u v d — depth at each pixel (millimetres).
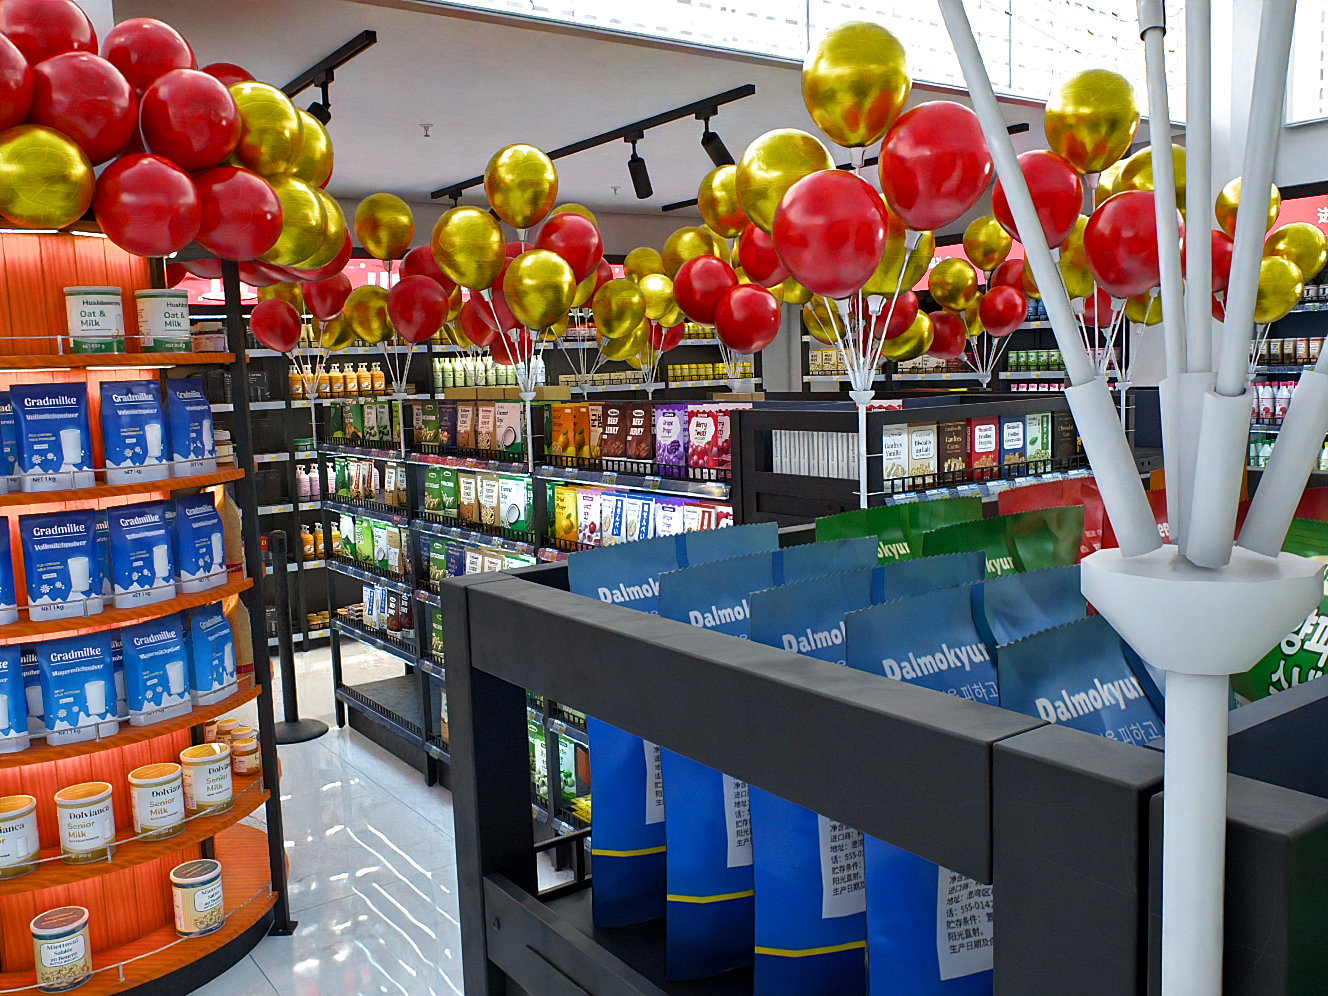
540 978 594
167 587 2973
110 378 2995
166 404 3003
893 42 2250
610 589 643
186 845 2992
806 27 4446
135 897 3101
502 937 627
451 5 3528
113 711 2867
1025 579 518
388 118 5006
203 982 3101
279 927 3376
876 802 380
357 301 4328
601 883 647
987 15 5043
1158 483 938
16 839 2783
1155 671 444
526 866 657
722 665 442
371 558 4950
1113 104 2691
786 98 4913
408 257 4328
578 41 3935
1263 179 212
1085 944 320
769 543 717
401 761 4837
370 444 4766
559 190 7218
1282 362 5885
